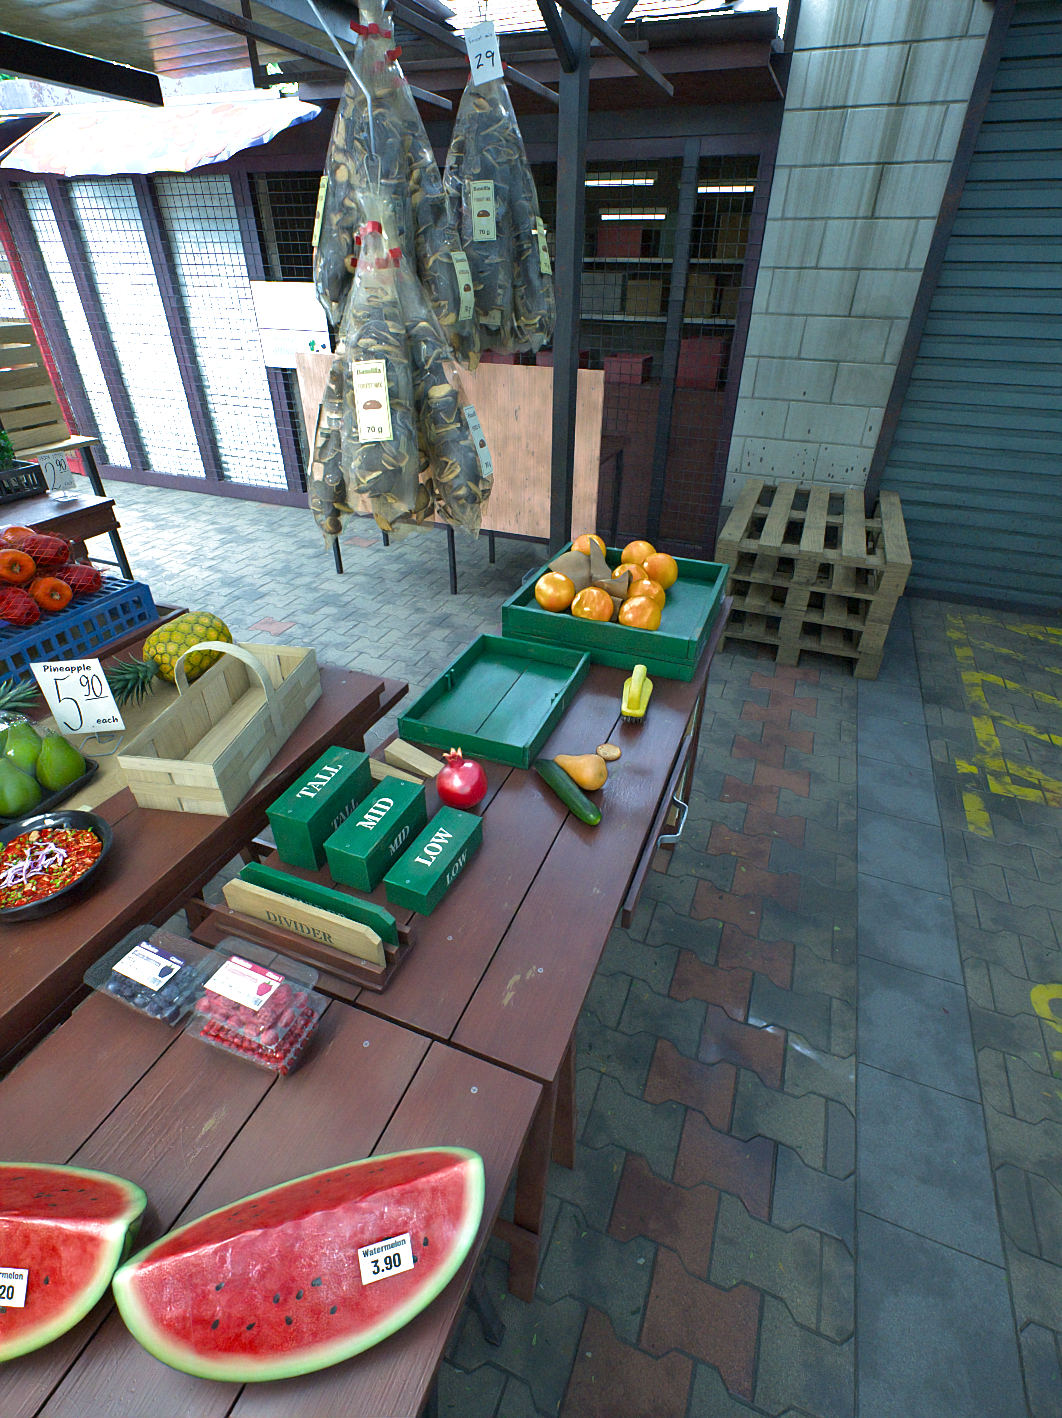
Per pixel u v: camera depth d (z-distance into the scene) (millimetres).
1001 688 3112
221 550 4477
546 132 3458
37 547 1399
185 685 1147
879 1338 1221
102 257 4889
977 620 3708
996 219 3045
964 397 3412
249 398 5026
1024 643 3486
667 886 2102
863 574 3543
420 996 897
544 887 1056
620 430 4502
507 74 1854
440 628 3560
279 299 4424
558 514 2371
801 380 3593
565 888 1054
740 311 3534
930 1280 1293
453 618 3661
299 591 3938
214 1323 536
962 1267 1310
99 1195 607
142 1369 564
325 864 1091
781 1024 1724
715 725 2837
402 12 1423
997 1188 1423
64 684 1112
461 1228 585
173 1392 553
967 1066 1638
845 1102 1564
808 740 2755
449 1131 721
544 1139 1039
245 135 3589
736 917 2005
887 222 3149
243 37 2465
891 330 3347
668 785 1305
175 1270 535
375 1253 566
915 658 3341
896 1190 1418
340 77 1999
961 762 2641
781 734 2789
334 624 3585
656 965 1865
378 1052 792
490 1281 1283
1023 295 3155
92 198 4685
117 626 1610
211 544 4569
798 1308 1256
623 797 1235
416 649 3366
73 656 1439
